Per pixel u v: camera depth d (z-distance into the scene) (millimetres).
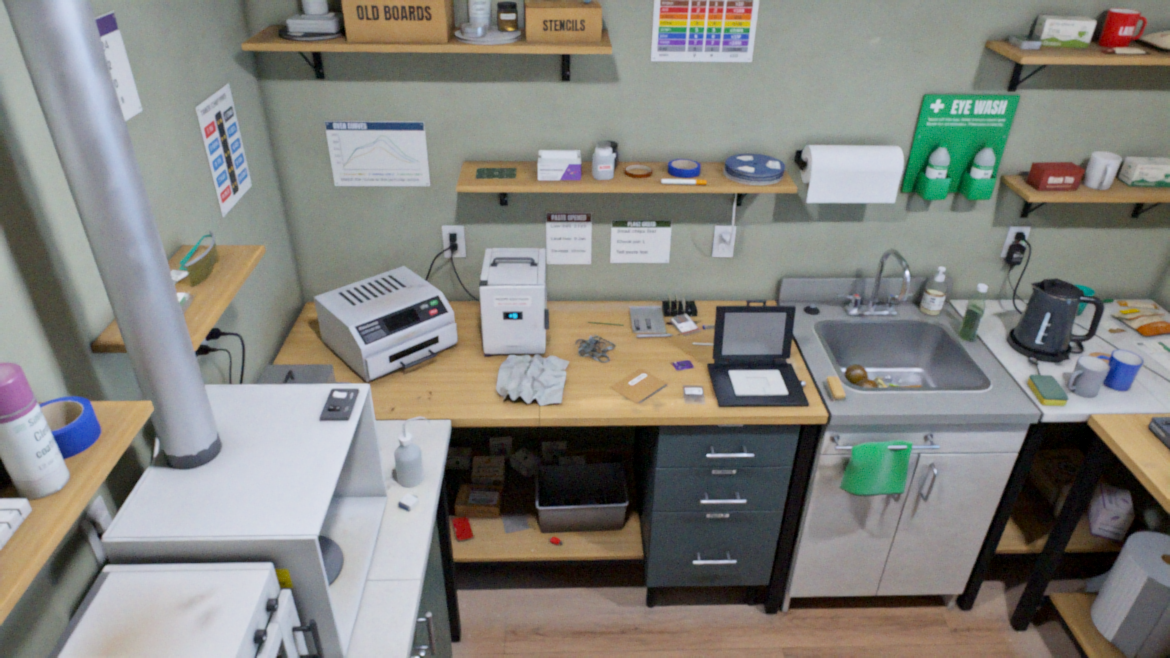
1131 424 2158
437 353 2396
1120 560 2319
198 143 1894
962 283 2722
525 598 2703
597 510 2596
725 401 2192
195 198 1878
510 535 2634
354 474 1822
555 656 2514
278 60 2249
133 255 1234
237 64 2124
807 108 2377
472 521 2685
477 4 2086
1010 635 2610
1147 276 2733
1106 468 3015
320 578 1374
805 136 2423
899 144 2448
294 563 1352
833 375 2332
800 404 2192
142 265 1250
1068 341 2403
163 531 1327
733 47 2272
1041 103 2395
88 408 1217
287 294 2507
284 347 2409
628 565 2834
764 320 2288
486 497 2712
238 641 1194
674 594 2728
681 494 2344
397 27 2021
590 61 2281
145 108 1653
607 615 2650
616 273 2653
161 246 1289
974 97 2365
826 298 2698
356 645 1528
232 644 1190
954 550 2509
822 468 2303
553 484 2780
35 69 1075
